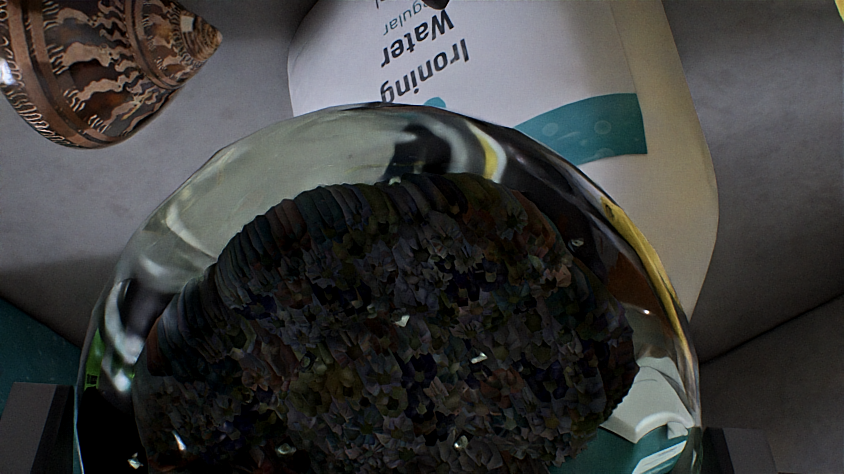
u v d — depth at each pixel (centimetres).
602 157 52.6
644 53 55.0
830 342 72.8
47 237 66.4
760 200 69.8
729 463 27.4
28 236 66.3
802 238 71.4
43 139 63.6
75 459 65.8
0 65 57.5
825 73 66.2
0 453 26.3
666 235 52.4
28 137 63.4
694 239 53.1
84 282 68.1
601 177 52.5
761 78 66.0
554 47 54.8
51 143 63.7
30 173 64.5
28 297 68.2
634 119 53.2
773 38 64.9
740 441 27.9
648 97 53.9
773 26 64.5
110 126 58.4
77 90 57.5
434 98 55.9
